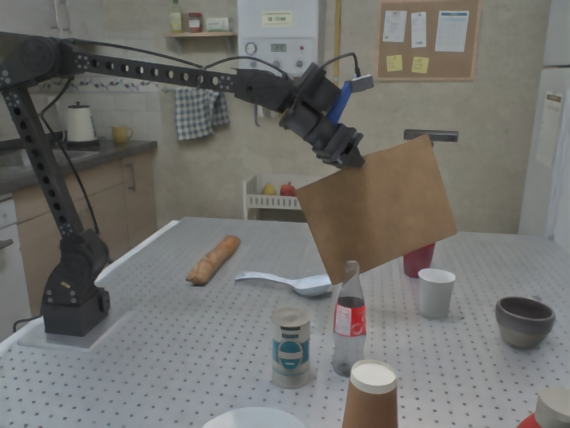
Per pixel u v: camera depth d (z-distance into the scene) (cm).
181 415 75.1
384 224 93.6
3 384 82.7
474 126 247.3
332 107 86.8
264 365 88.1
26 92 88.6
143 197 282.8
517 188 251.0
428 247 122.5
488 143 248.1
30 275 194.0
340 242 93.7
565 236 146.8
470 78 240.3
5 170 196.8
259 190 278.3
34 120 88.9
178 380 83.7
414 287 120.7
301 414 75.3
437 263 136.3
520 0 227.8
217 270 131.5
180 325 102.3
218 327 101.5
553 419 49.6
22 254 189.0
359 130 260.4
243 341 96.1
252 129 273.2
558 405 50.2
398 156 90.7
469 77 240.2
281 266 134.2
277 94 82.4
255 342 95.7
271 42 228.7
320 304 111.7
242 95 84.3
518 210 253.8
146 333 99.1
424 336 97.9
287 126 85.5
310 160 270.8
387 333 99.0
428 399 78.7
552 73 199.1
